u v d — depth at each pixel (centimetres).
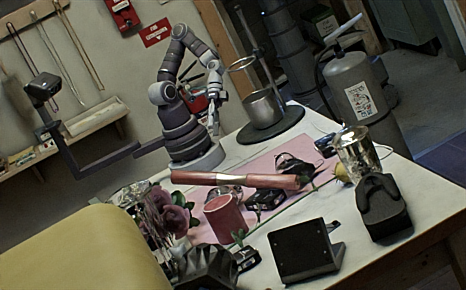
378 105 449.6
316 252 221.3
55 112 426.0
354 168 243.2
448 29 549.9
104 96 435.4
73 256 169.3
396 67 610.9
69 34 421.3
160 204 262.7
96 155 439.7
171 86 310.4
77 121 434.0
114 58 433.3
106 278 154.7
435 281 379.3
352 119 452.0
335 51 447.1
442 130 498.9
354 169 243.4
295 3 689.3
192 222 277.7
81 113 434.4
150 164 446.6
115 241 168.4
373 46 645.9
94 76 432.7
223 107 449.8
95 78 432.9
